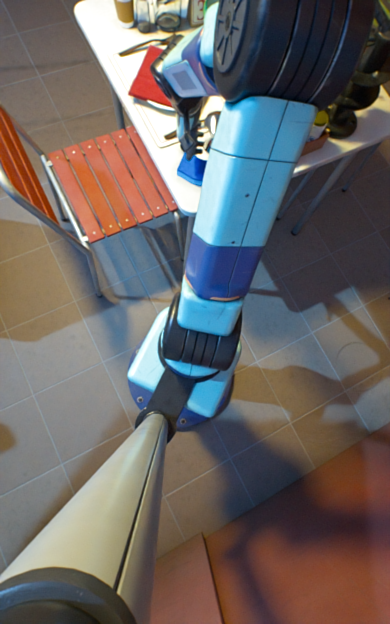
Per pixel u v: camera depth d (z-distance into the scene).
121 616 0.078
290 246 1.686
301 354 1.559
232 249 0.362
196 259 0.399
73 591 0.077
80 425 1.382
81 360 1.444
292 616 0.761
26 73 1.754
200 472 1.391
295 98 0.260
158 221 1.638
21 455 1.333
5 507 1.285
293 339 1.572
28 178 0.862
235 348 0.478
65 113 1.723
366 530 0.912
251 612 0.833
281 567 0.939
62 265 1.533
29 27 1.826
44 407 1.383
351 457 1.375
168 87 0.532
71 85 1.767
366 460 1.288
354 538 0.905
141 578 0.101
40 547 0.097
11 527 1.272
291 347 1.561
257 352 1.538
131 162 1.189
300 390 1.518
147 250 1.596
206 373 0.599
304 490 1.303
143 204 1.156
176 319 0.470
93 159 1.176
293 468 1.435
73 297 1.504
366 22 0.224
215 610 0.861
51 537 0.103
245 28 0.221
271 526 1.171
